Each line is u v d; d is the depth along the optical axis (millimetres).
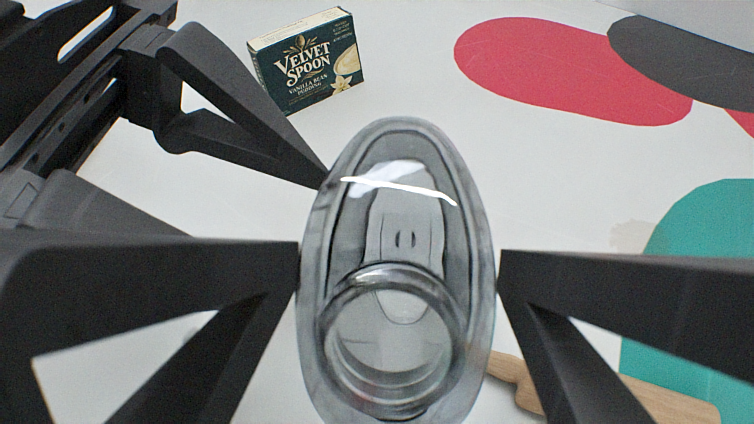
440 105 473
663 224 355
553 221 371
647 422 58
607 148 413
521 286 87
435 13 593
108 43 143
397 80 507
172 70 147
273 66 438
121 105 163
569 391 65
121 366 335
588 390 65
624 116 437
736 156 389
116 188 463
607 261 55
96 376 331
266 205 419
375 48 553
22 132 110
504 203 389
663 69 482
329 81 486
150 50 146
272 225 404
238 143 169
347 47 467
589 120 438
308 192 422
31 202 94
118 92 163
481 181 406
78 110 130
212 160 466
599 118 439
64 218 96
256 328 81
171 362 69
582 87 470
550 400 70
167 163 474
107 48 141
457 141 439
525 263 85
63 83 126
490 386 298
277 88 458
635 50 509
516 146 427
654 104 445
